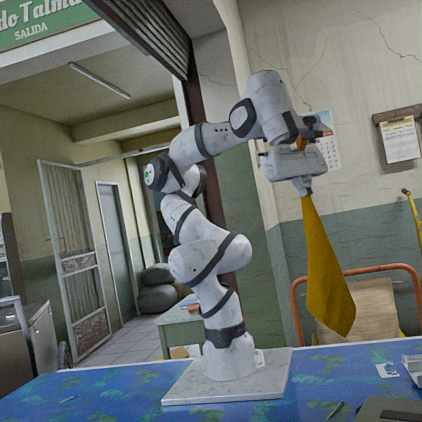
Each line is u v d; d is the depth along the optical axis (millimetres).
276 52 3049
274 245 2505
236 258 1182
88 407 1170
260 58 3078
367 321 2143
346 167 2953
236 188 2236
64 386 1384
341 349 1252
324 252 938
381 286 2205
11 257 4210
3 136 4438
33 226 4636
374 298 2182
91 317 5157
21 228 4442
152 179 1307
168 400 1082
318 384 1044
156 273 6808
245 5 3094
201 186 1392
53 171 5193
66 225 4969
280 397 1004
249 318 2238
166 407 1075
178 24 2094
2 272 4237
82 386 1352
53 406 1226
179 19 2030
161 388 1210
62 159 5434
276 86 976
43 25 3494
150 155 7780
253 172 2212
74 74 4063
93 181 6106
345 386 1005
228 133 1231
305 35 2996
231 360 1140
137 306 6799
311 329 3042
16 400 1336
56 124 5450
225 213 2255
